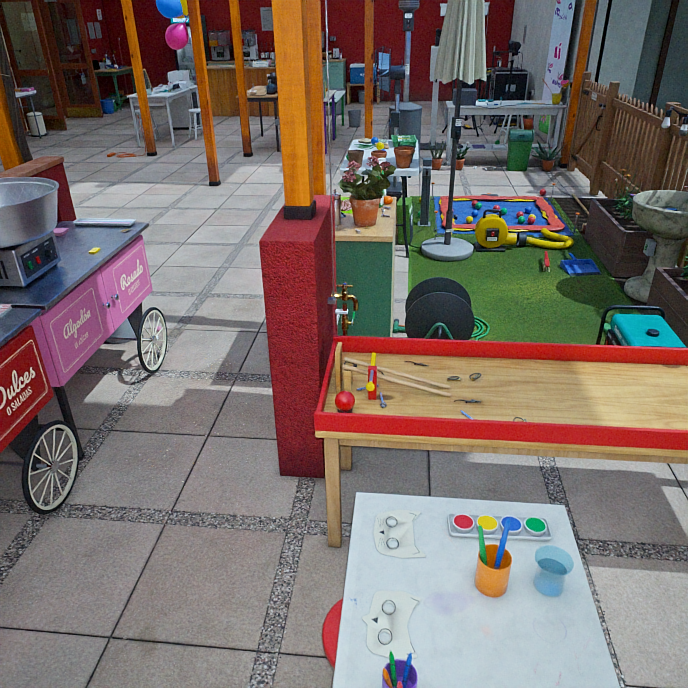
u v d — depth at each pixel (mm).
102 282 2814
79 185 7230
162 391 3231
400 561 1520
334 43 13013
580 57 6951
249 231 5582
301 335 2258
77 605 2065
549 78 8509
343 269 2830
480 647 1311
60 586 2136
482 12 4033
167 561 2224
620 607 2020
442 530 1608
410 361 2333
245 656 1890
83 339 2665
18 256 2381
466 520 1609
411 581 1466
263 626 1985
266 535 2326
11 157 3425
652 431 1827
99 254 2787
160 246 5265
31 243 2461
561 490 2516
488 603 1408
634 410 2036
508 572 1393
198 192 6845
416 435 1932
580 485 2538
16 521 2415
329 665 1859
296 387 2378
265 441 2838
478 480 2576
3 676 1846
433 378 2235
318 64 3009
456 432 1909
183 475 2639
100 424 2980
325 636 1600
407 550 1547
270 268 2135
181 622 1999
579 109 7050
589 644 1312
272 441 2837
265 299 2199
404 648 1309
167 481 2607
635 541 2267
